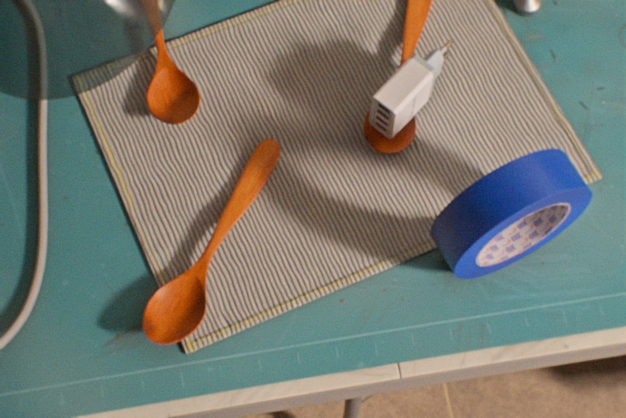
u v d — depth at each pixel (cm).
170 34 96.2
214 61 94.7
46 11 97.0
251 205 89.0
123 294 86.1
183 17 96.9
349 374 83.8
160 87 92.8
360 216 88.6
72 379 83.2
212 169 90.3
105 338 84.6
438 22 96.4
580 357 86.2
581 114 93.0
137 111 92.6
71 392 82.8
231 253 87.2
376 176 90.1
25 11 97.0
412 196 89.4
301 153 91.0
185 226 88.2
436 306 85.8
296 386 83.3
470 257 80.2
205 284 85.0
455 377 85.5
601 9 97.4
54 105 93.1
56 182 90.1
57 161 90.9
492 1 97.4
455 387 165.5
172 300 85.1
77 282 86.5
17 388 82.9
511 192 76.9
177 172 90.2
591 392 165.3
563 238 88.2
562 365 167.0
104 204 89.3
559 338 85.0
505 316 85.4
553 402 164.6
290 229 88.1
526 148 91.3
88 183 90.1
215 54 95.0
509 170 77.5
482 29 96.2
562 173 78.4
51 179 90.2
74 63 94.9
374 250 87.4
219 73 94.2
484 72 94.3
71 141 91.7
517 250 85.4
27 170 90.5
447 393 165.1
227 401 82.8
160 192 89.4
